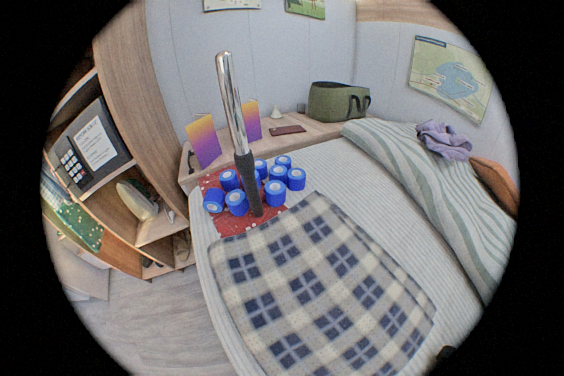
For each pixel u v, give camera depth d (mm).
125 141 214
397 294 174
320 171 474
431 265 203
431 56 286
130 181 409
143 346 256
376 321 150
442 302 124
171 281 662
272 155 590
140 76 253
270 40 535
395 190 393
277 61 646
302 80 798
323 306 192
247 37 479
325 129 685
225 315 194
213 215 364
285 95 829
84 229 227
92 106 101
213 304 210
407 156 370
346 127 590
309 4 385
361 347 121
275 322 175
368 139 501
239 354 138
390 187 401
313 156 539
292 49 618
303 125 726
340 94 624
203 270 261
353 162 506
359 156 532
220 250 250
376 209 350
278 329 166
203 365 305
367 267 230
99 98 106
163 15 185
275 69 679
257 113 536
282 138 618
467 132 316
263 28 467
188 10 232
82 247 203
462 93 240
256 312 183
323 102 664
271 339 148
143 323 388
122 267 434
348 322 162
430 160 323
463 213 181
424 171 299
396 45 440
